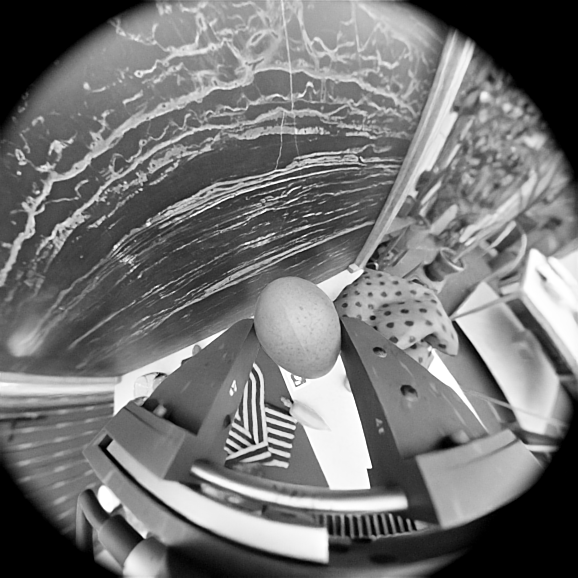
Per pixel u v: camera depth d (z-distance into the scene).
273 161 0.111
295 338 0.058
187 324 0.284
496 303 0.413
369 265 1.210
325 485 0.162
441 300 1.020
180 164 0.081
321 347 0.059
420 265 0.802
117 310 0.155
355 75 0.053
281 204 0.158
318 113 0.081
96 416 0.425
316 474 0.179
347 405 0.252
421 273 0.762
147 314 0.197
